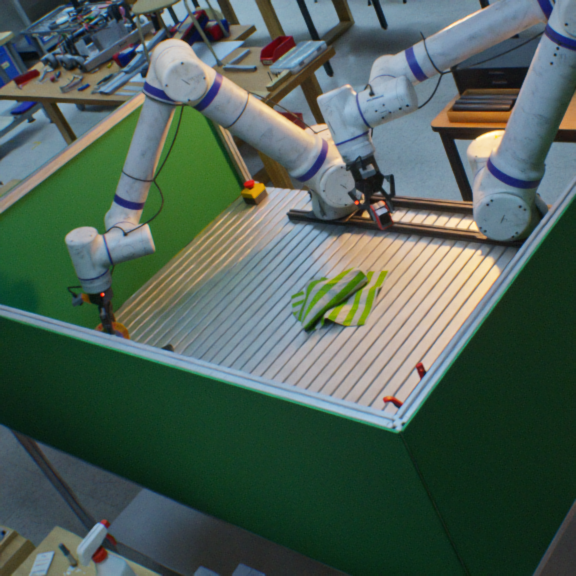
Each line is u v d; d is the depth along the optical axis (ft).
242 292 10.630
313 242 10.970
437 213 10.570
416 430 5.341
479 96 12.880
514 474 6.199
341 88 8.395
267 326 9.971
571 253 6.508
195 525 10.927
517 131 8.320
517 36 18.320
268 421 6.138
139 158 9.953
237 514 7.622
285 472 6.510
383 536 6.242
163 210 11.633
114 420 7.904
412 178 17.108
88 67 20.264
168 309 10.887
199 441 7.079
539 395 6.353
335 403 5.632
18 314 7.867
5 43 24.937
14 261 10.211
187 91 9.228
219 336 10.093
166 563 10.608
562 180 15.422
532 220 9.396
